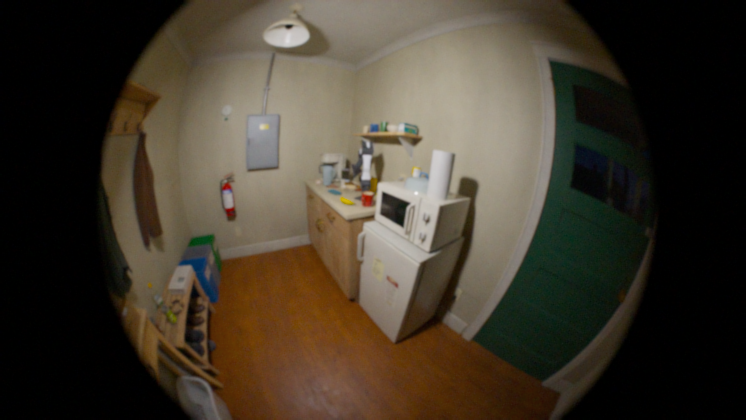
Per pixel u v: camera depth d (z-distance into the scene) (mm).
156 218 480
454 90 941
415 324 1086
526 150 670
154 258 455
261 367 644
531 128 614
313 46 1213
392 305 964
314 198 1705
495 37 548
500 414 285
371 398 612
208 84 890
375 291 1107
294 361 784
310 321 1159
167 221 744
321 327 1125
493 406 382
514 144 721
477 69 756
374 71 1565
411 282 808
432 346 1012
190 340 414
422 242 829
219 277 1252
